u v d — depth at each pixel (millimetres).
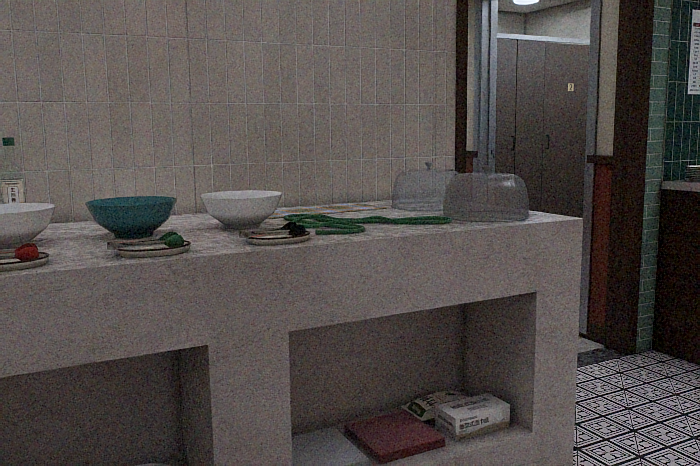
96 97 2065
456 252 1794
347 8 2418
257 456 1597
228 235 1759
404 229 1821
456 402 2069
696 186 3157
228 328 1520
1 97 1945
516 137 5799
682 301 3275
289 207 2390
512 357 2073
